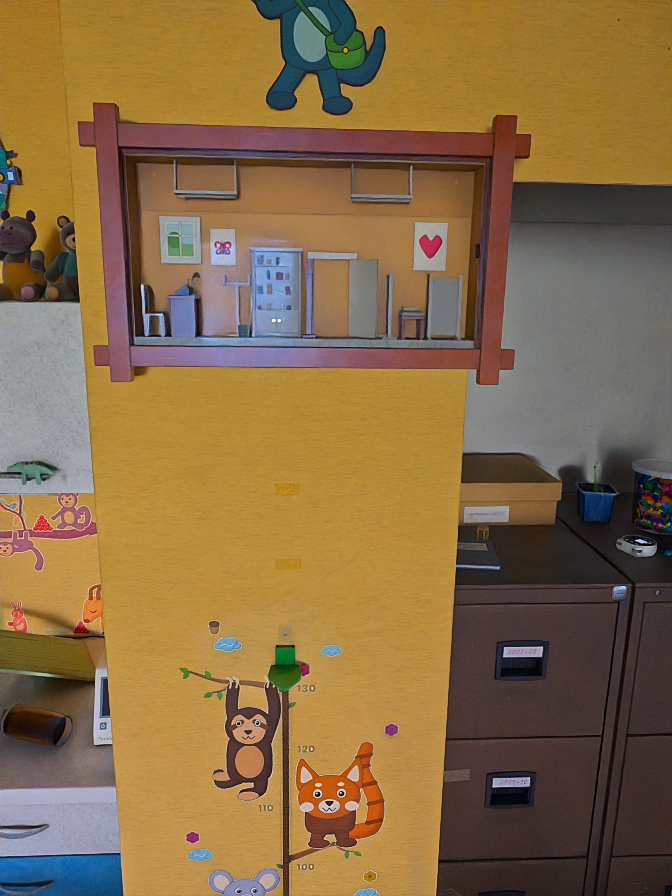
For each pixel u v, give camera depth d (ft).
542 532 5.143
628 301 5.952
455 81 2.547
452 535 2.982
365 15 2.479
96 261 2.631
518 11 2.503
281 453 2.852
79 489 4.763
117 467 2.829
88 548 6.224
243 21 2.462
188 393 2.772
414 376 2.805
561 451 6.247
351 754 3.220
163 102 2.511
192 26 2.457
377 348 2.557
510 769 4.529
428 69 2.533
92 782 4.501
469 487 5.167
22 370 4.548
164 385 2.759
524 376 6.061
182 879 3.337
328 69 2.489
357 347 2.575
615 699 4.440
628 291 5.931
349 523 2.943
